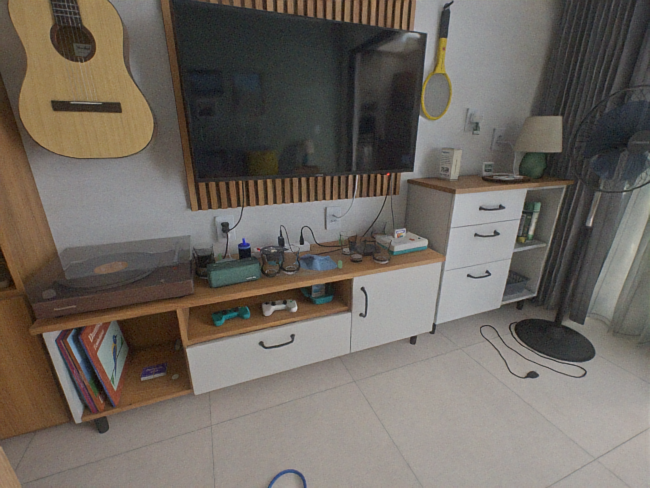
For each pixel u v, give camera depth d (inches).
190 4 37.28
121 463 40.61
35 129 36.36
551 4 64.34
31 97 35.48
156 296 39.33
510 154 73.70
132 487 37.87
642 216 61.90
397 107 51.52
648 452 42.13
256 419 46.88
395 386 53.03
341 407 48.96
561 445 43.05
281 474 39.03
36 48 34.52
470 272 61.52
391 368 57.09
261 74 42.51
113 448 42.54
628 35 54.73
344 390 52.19
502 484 38.26
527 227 67.73
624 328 63.20
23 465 40.35
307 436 44.27
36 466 40.23
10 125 38.66
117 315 37.58
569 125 65.07
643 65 53.67
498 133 69.43
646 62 53.46
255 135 44.77
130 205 47.96
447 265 58.48
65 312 36.08
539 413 47.97
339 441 43.56
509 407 49.01
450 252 57.66
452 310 63.26
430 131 63.51
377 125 51.24
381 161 53.69
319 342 51.23
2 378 38.68
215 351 44.63
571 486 38.06
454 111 64.08
